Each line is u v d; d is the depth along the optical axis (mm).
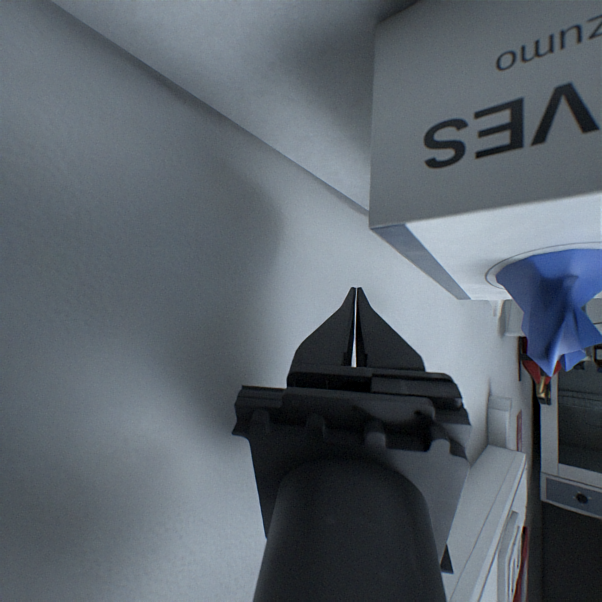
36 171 108
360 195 248
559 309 135
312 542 85
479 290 229
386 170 103
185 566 149
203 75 136
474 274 172
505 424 688
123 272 129
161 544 141
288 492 106
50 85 111
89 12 110
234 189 173
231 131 172
